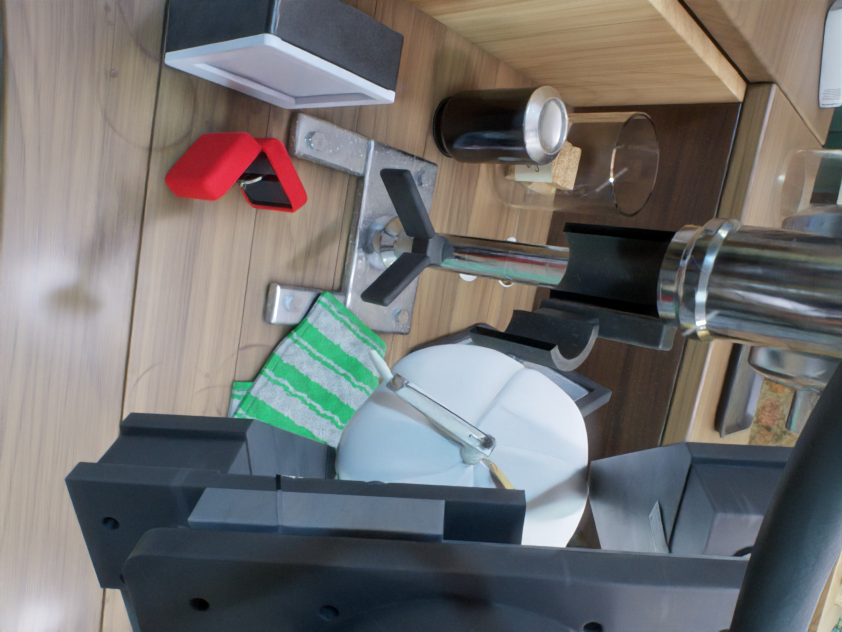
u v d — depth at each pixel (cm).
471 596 9.6
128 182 43.1
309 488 10.9
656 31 53.3
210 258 48.8
